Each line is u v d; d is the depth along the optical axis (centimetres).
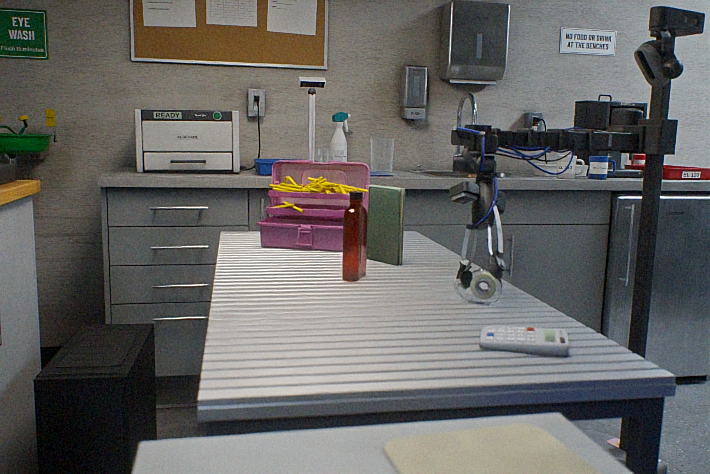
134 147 291.3
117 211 238.5
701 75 343.0
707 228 285.8
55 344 297.5
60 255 292.0
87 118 285.5
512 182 263.9
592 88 331.6
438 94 315.8
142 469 66.4
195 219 244.6
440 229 265.0
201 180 238.9
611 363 105.5
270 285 153.3
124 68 285.4
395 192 177.4
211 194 244.3
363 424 93.4
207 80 293.2
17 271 178.0
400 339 115.9
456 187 144.0
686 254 285.7
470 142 150.2
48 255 291.0
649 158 185.4
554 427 78.3
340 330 119.7
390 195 179.0
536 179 268.7
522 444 73.3
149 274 244.3
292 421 91.4
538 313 134.5
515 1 316.4
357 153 312.2
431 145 319.1
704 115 347.0
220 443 72.3
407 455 70.1
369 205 185.8
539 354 109.1
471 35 301.1
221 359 103.1
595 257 281.3
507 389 95.9
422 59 311.6
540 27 321.0
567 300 281.8
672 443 239.5
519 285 276.0
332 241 198.2
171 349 250.3
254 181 242.9
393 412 93.9
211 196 244.5
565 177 275.8
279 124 302.7
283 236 200.5
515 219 271.0
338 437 74.4
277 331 118.2
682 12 168.4
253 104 294.1
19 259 179.9
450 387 94.3
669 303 287.8
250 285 152.8
